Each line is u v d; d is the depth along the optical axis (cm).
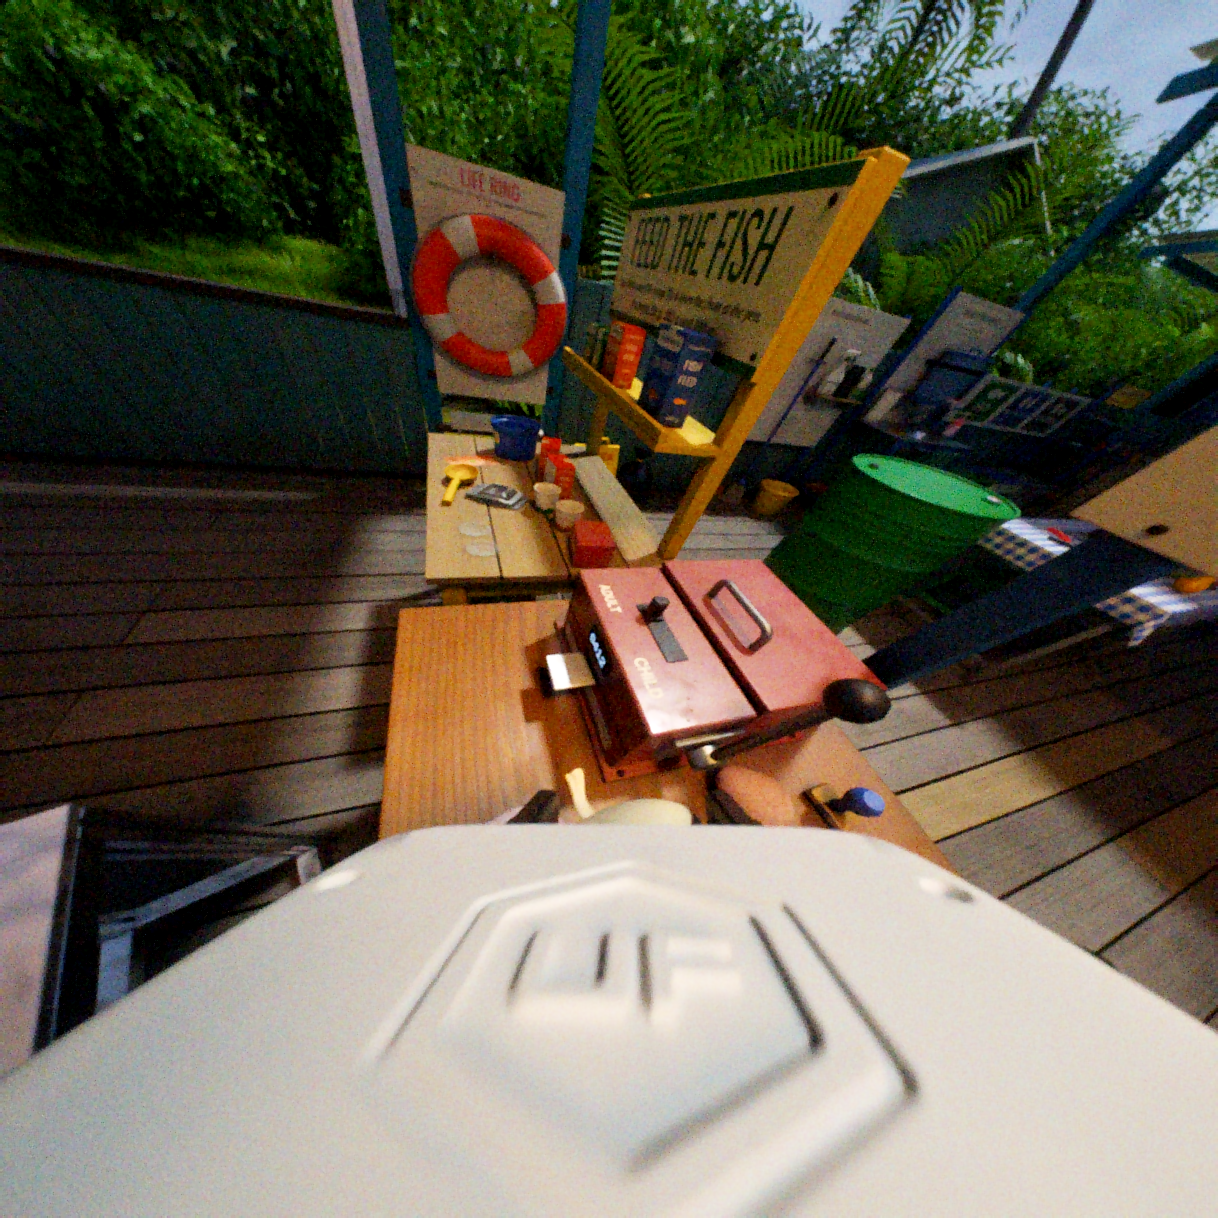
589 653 40.5
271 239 502.1
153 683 109.6
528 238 140.4
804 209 40.2
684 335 51.8
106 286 131.9
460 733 38.6
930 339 218.6
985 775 139.7
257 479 196.4
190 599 132.8
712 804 12.1
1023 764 147.2
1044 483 309.8
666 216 63.9
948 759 142.1
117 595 128.7
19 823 33.1
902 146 1214.8
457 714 40.1
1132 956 102.8
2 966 27.3
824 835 6.7
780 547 172.7
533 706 42.5
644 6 443.1
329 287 479.3
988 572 181.6
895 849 6.2
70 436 166.8
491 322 165.1
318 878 5.5
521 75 538.7
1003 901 107.4
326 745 104.9
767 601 41.6
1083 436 344.2
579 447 123.1
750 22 894.6
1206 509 20.0
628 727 31.6
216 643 122.0
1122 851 126.6
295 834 71.9
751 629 37.4
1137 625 126.2
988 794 133.6
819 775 42.7
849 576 147.9
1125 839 130.3
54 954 28.6
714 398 226.2
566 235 147.3
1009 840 121.8
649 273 70.9
